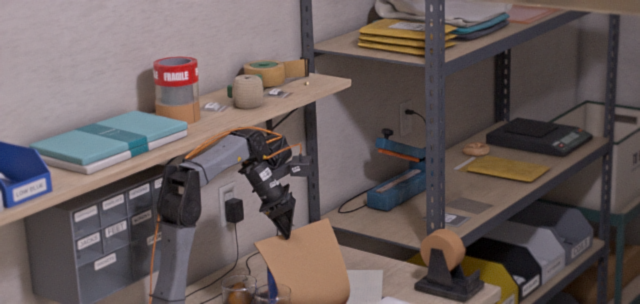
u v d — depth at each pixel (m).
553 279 3.924
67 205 2.494
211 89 3.001
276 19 3.172
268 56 3.170
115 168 2.442
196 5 2.904
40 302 2.648
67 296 2.547
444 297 2.918
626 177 4.333
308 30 3.246
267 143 2.731
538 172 3.734
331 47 3.261
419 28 3.175
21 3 2.466
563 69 4.749
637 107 4.611
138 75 2.779
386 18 3.380
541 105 4.637
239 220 3.123
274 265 2.701
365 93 3.591
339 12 3.407
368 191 3.510
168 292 2.520
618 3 0.744
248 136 2.627
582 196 4.353
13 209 2.231
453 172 3.810
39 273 2.586
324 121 3.437
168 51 2.849
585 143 4.048
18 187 2.247
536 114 4.614
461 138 4.143
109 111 2.722
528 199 3.607
